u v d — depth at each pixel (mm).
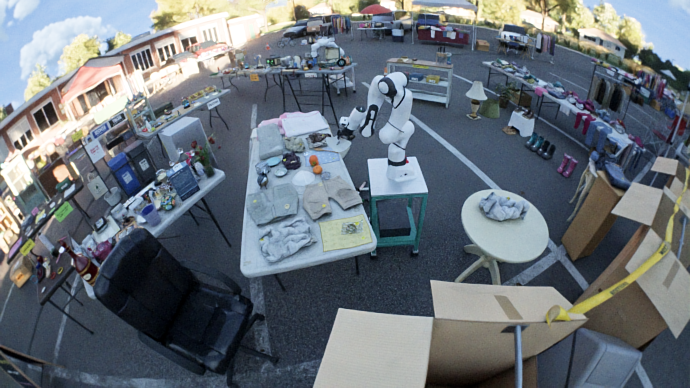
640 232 722
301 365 1453
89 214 3026
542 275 1668
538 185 2524
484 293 699
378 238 1994
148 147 4715
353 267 2057
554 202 2272
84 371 1136
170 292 1227
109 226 1551
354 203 1533
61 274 1194
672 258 407
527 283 1654
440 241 2149
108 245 1227
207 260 2225
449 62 4015
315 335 1625
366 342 568
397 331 571
